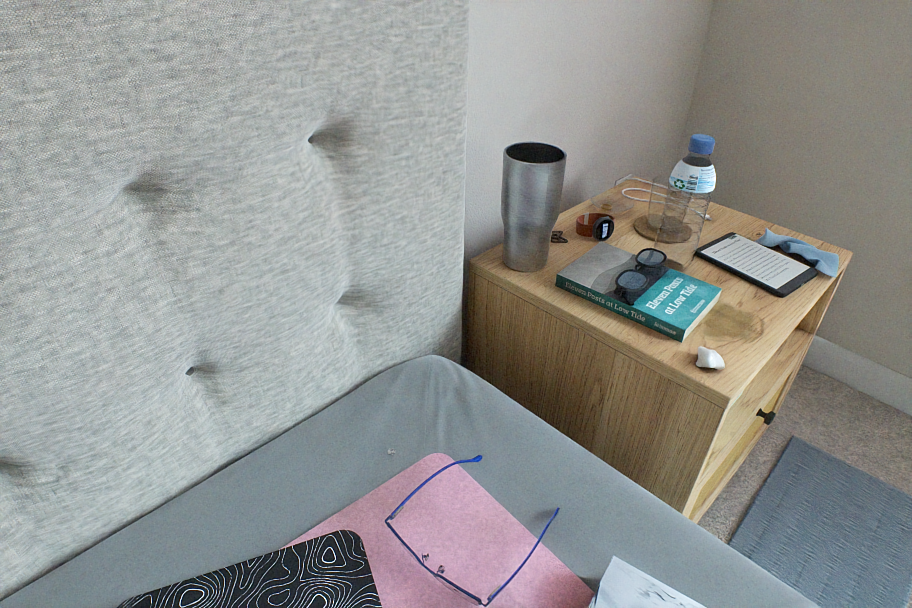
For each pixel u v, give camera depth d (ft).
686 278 2.725
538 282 2.810
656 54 4.085
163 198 1.750
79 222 1.573
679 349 2.404
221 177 1.783
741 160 4.708
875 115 3.895
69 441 1.769
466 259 3.517
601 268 2.793
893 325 4.348
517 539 1.912
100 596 1.723
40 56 1.289
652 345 2.424
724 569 1.835
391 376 2.588
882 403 4.575
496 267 2.918
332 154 2.149
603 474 2.158
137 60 1.440
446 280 2.763
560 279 2.747
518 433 2.308
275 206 1.944
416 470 2.141
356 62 1.914
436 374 2.578
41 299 1.528
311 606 1.693
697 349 2.406
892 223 4.083
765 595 1.763
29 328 1.532
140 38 1.422
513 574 1.737
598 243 2.984
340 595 1.720
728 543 3.524
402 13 1.944
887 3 3.587
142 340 1.789
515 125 3.302
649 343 2.435
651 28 3.891
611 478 2.146
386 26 1.924
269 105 1.764
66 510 1.866
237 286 1.954
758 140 4.545
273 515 1.984
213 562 1.834
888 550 3.471
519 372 3.055
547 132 3.551
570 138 3.759
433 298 2.755
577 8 3.246
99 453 1.865
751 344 2.437
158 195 1.749
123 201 1.734
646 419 2.529
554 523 1.976
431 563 1.838
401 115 2.150
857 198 4.189
